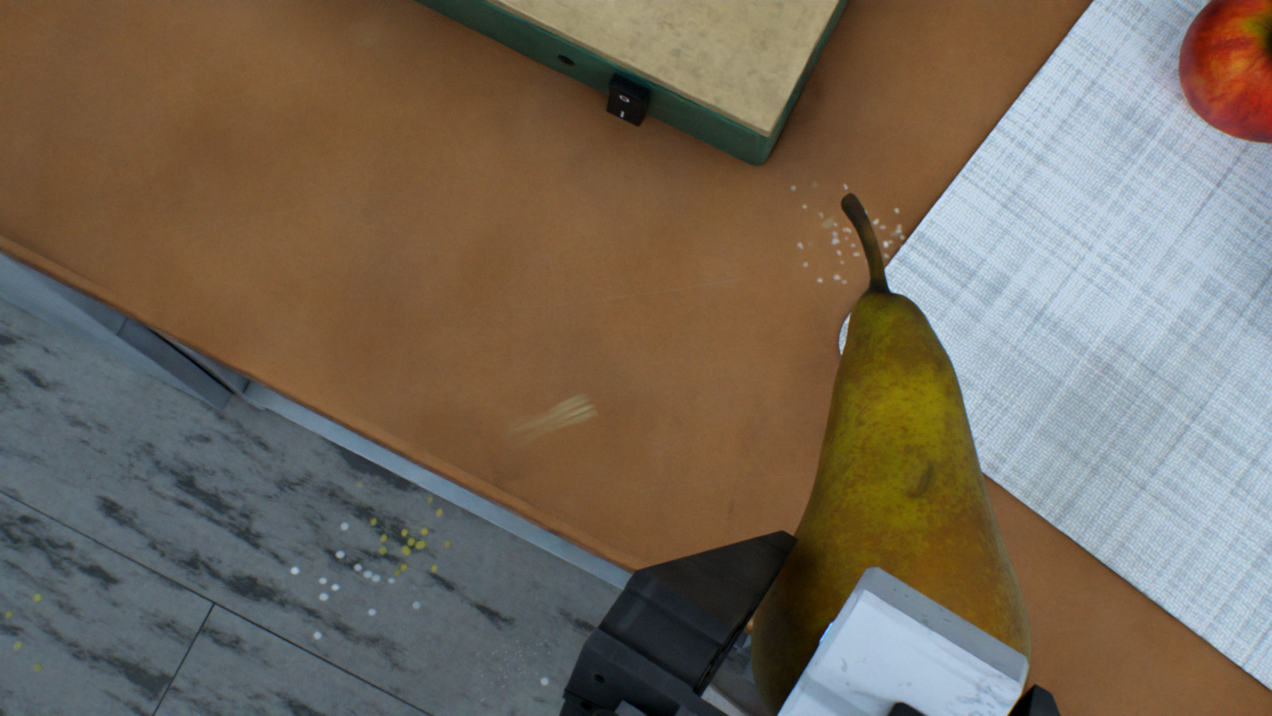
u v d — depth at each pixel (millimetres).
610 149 798
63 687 1645
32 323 1704
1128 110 799
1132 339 781
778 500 771
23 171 797
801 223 792
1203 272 786
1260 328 782
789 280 788
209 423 1687
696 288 787
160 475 1679
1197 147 796
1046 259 787
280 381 781
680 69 739
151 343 1350
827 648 360
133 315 787
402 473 1580
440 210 794
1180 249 788
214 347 783
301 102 802
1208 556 765
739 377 781
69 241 792
